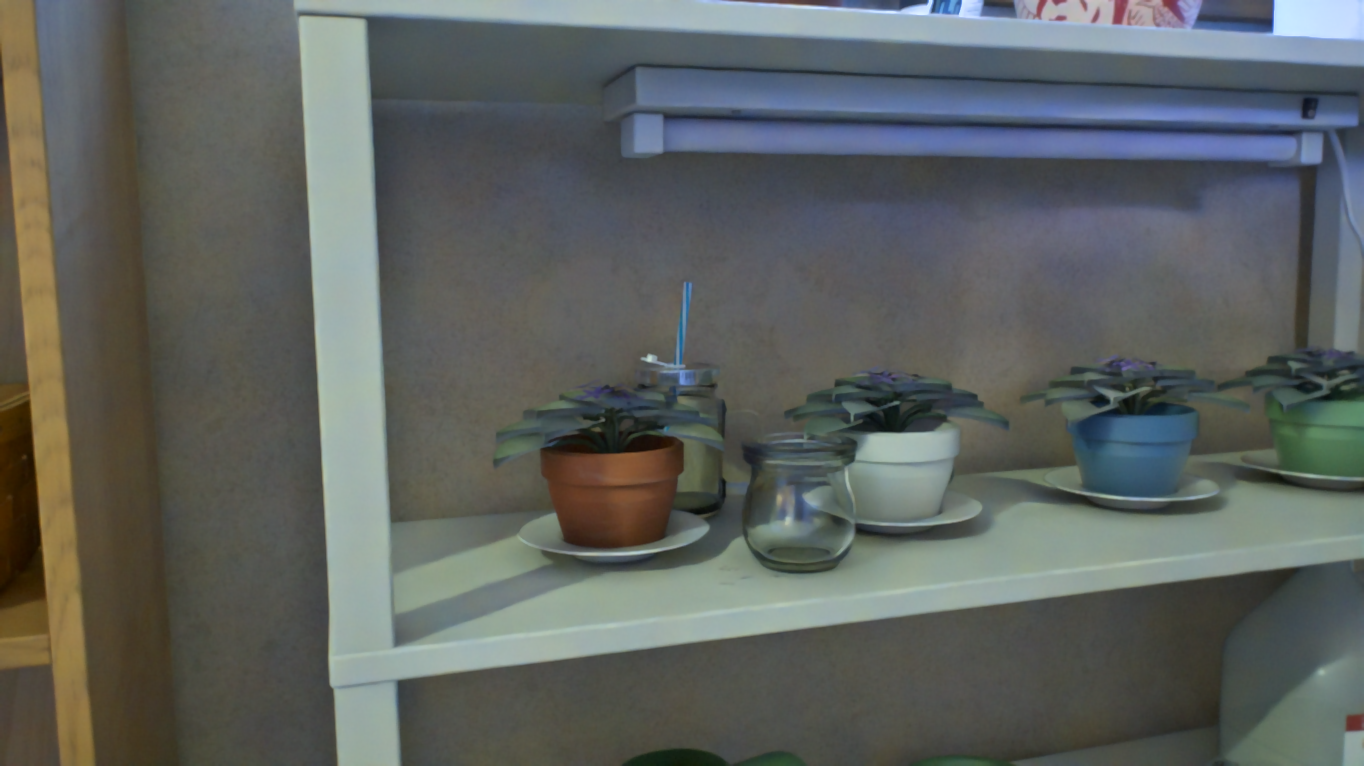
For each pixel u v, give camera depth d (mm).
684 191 1014
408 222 942
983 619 1166
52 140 591
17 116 572
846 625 1116
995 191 1114
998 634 1174
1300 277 1248
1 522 666
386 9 594
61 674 608
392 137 930
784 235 1049
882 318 1091
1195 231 1196
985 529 887
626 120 803
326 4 585
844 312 1077
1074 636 1205
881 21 683
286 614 946
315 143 592
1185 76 838
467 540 875
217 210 895
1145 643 1236
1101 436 935
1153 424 915
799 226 1053
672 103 761
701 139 810
